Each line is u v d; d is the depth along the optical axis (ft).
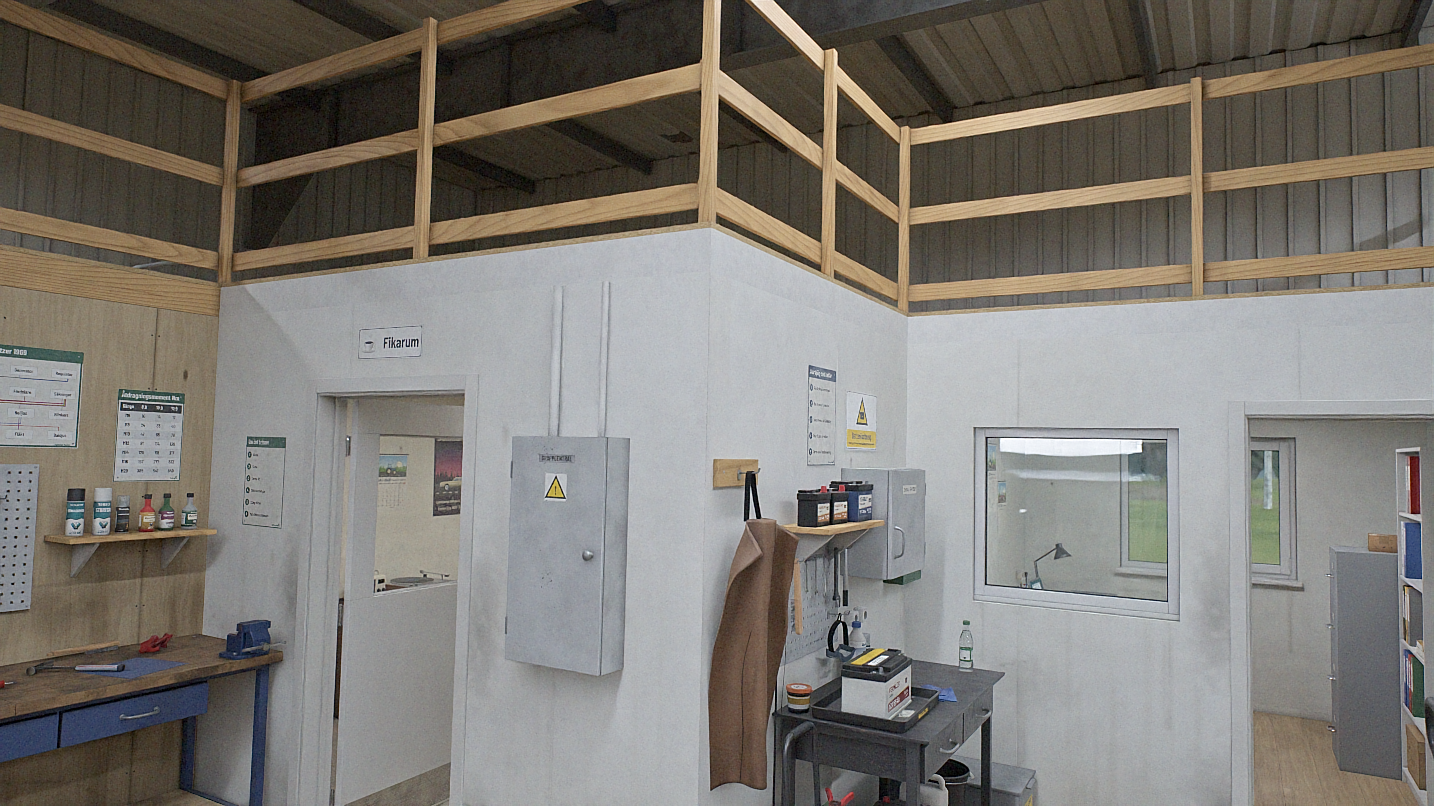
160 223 25.838
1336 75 13.213
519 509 10.538
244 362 14.235
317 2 20.488
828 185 13.219
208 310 14.501
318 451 13.234
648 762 9.993
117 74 24.870
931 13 17.177
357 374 12.852
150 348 13.718
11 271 12.161
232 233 14.920
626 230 32.657
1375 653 17.674
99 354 13.098
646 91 10.821
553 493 10.292
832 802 10.036
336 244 13.588
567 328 10.950
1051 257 25.130
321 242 13.772
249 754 13.579
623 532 10.252
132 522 13.473
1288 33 21.659
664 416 10.161
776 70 24.426
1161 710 13.681
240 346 14.315
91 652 12.822
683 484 9.979
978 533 15.345
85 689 10.974
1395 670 17.501
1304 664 21.576
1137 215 24.080
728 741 10.062
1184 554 13.651
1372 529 21.068
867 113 14.986
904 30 17.888
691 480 9.930
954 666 13.820
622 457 10.247
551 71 22.207
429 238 12.572
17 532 12.146
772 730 11.225
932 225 26.908
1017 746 14.698
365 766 13.717
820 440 12.589
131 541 13.458
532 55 22.560
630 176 32.711
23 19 12.487
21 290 12.260
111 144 13.458
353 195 31.469
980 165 26.289
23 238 22.900
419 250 12.439
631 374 10.426
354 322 12.953
